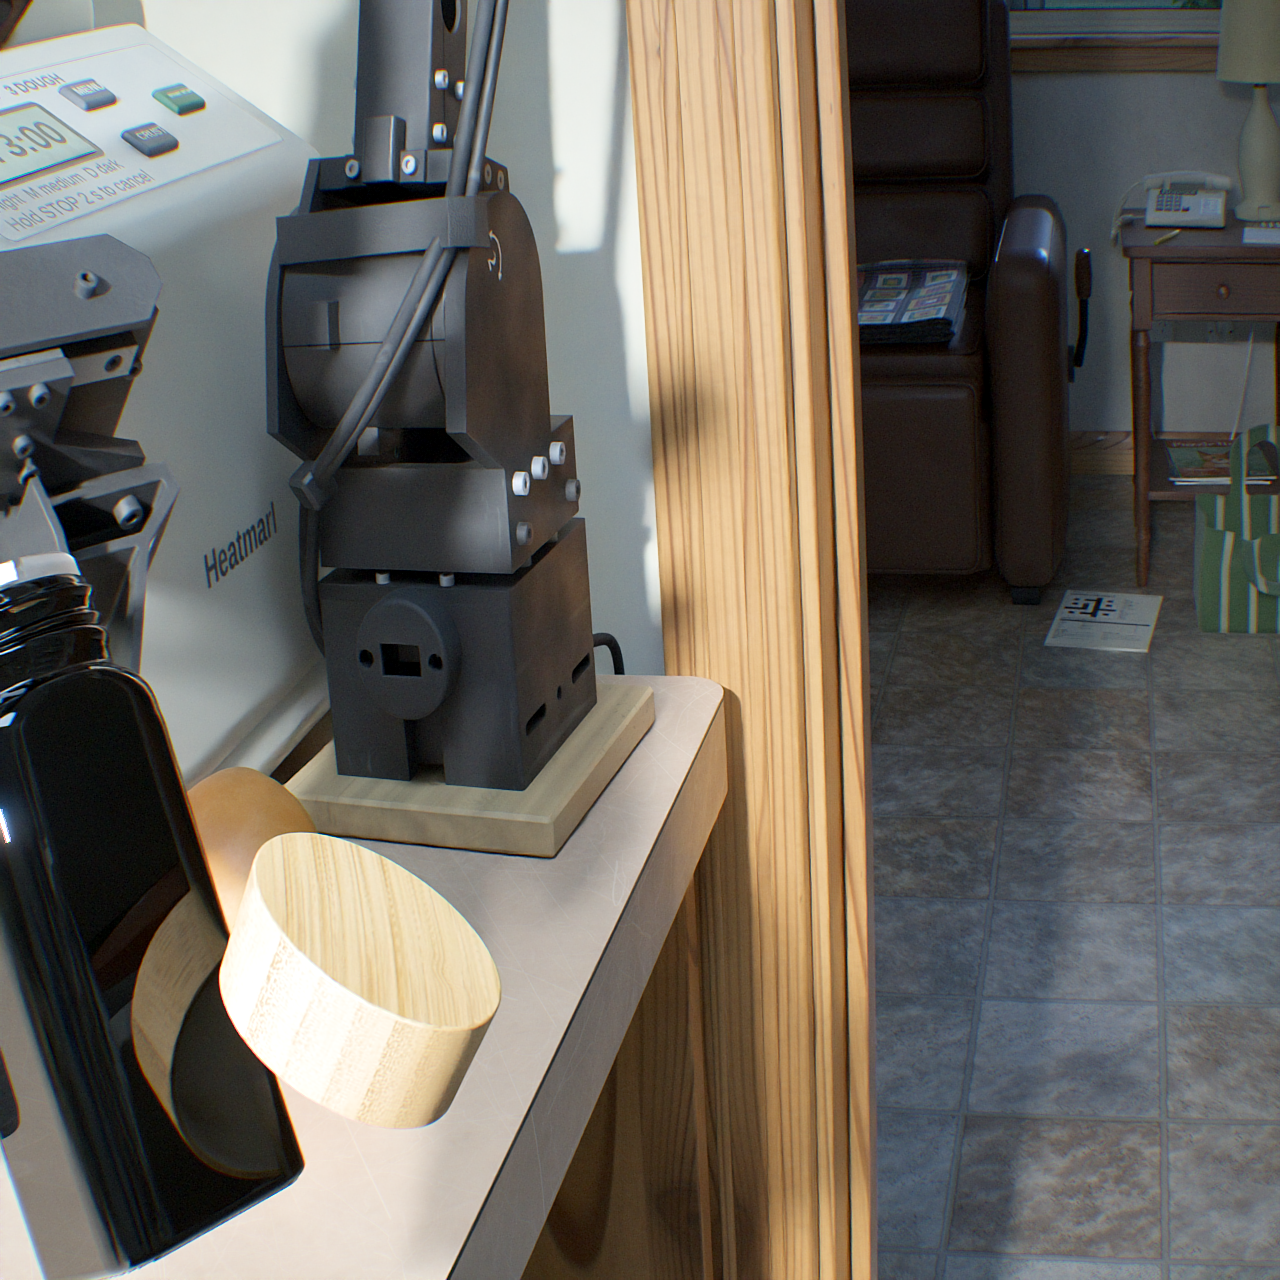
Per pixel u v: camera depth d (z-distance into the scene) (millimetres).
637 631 889
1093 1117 2194
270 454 731
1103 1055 2310
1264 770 2987
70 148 650
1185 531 4106
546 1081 572
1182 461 3886
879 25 4140
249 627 712
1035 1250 1985
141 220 639
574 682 765
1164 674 3389
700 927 902
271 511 732
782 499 835
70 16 779
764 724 864
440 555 705
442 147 687
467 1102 559
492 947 643
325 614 727
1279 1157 2069
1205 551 3507
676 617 863
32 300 346
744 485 835
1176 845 2791
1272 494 3689
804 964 894
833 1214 947
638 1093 888
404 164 670
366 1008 293
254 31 859
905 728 3283
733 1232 942
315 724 792
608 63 820
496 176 691
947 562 3723
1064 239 4050
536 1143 562
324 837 330
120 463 378
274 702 738
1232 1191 2026
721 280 815
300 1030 296
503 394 683
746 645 857
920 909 2701
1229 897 2629
